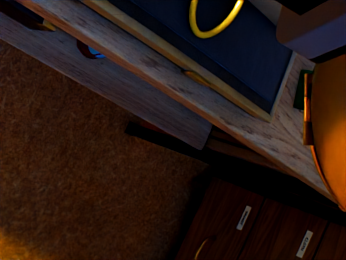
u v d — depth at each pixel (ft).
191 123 3.664
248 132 1.622
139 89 3.360
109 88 3.229
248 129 1.619
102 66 3.178
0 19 2.777
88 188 4.460
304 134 0.267
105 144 4.494
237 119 1.581
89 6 1.163
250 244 4.024
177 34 1.265
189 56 1.297
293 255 3.660
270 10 1.344
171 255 5.164
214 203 4.537
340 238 3.413
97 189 4.515
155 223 4.964
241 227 4.178
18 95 3.980
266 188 5.653
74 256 4.481
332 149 0.225
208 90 1.491
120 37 1.293
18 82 3.965
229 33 1.350
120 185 4.650
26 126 4.053
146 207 4.866
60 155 4.259
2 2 2.462
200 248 4.258
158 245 5.035
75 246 4.471
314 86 0.252
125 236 4.775
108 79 3.215
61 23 1.238
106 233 4.642
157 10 1.204
